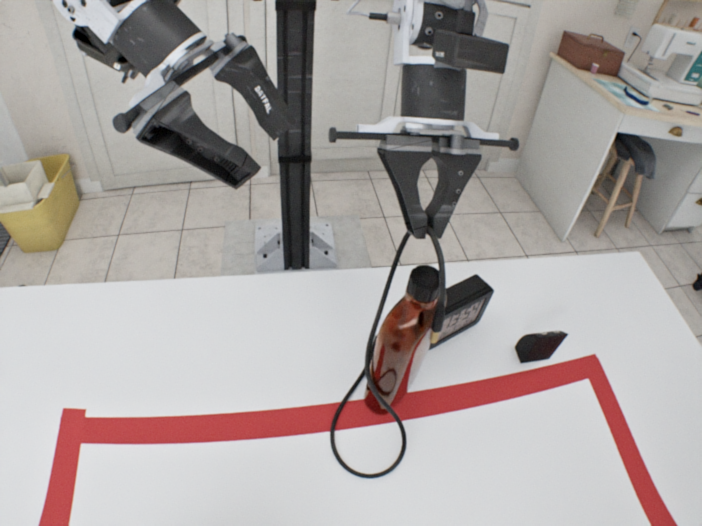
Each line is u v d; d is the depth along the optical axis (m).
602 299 0.654
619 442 0.469
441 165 0.365
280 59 0.627
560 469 0.448
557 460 0.457
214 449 0.453
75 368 0.503
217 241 1.728
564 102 1.704
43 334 0.533
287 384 0.522
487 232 1.879
